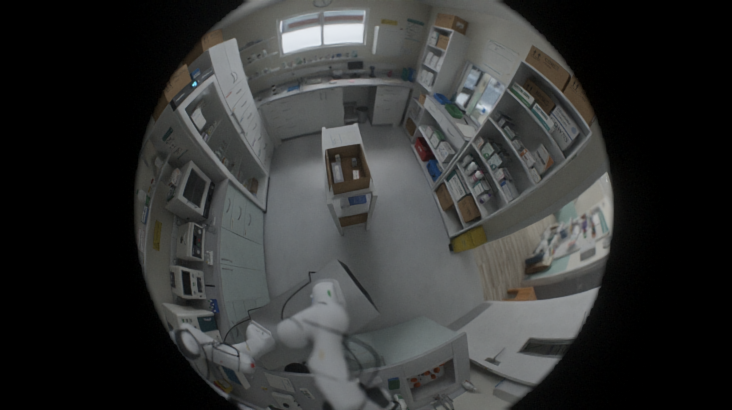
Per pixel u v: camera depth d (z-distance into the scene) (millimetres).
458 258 1744
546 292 1033
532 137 668
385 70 1894
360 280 1552
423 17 887
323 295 600
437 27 756
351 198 1357
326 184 1006
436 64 1214
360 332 1300
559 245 1393
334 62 1582
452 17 497
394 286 1556
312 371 210
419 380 576
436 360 554
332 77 1754
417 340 840
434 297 1525
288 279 1448
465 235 1501
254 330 469
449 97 1513
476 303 1491
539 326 361
